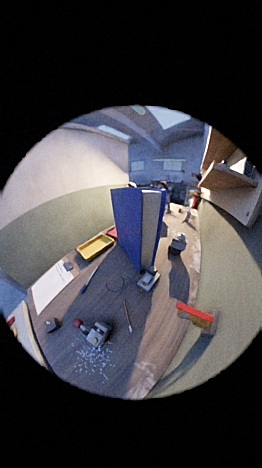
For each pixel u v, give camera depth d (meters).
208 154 0.153
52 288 0.275
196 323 0.116
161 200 0.191
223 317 0.090
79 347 0.137
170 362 0.116
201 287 0.267
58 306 0.226
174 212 1.040
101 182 1.401
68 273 0.346
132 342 0.173
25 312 0.151
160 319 0.224
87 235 1.737
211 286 0.200
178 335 0.176
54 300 0.239
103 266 0.390
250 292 0.056
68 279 0.322
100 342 0.141
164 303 0.264
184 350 0.119
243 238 0.109
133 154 3.441
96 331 0.154
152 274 0.292
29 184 0.399
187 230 0.658
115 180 1.646
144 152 3.100
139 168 4.040
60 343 0.126
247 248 0.091
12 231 0.421
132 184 1.077
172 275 0.349
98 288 0.307
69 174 0.821
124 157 1.409
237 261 0.118
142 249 0.274
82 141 0.563
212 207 0.413
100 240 0.544
